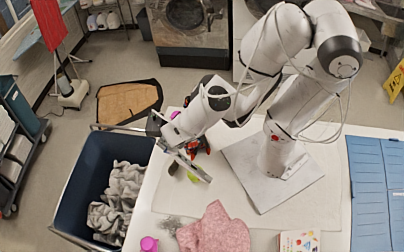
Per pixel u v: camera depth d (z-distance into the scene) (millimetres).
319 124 1124
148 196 990
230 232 812
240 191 968
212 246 783
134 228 909
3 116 1713
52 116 2604
